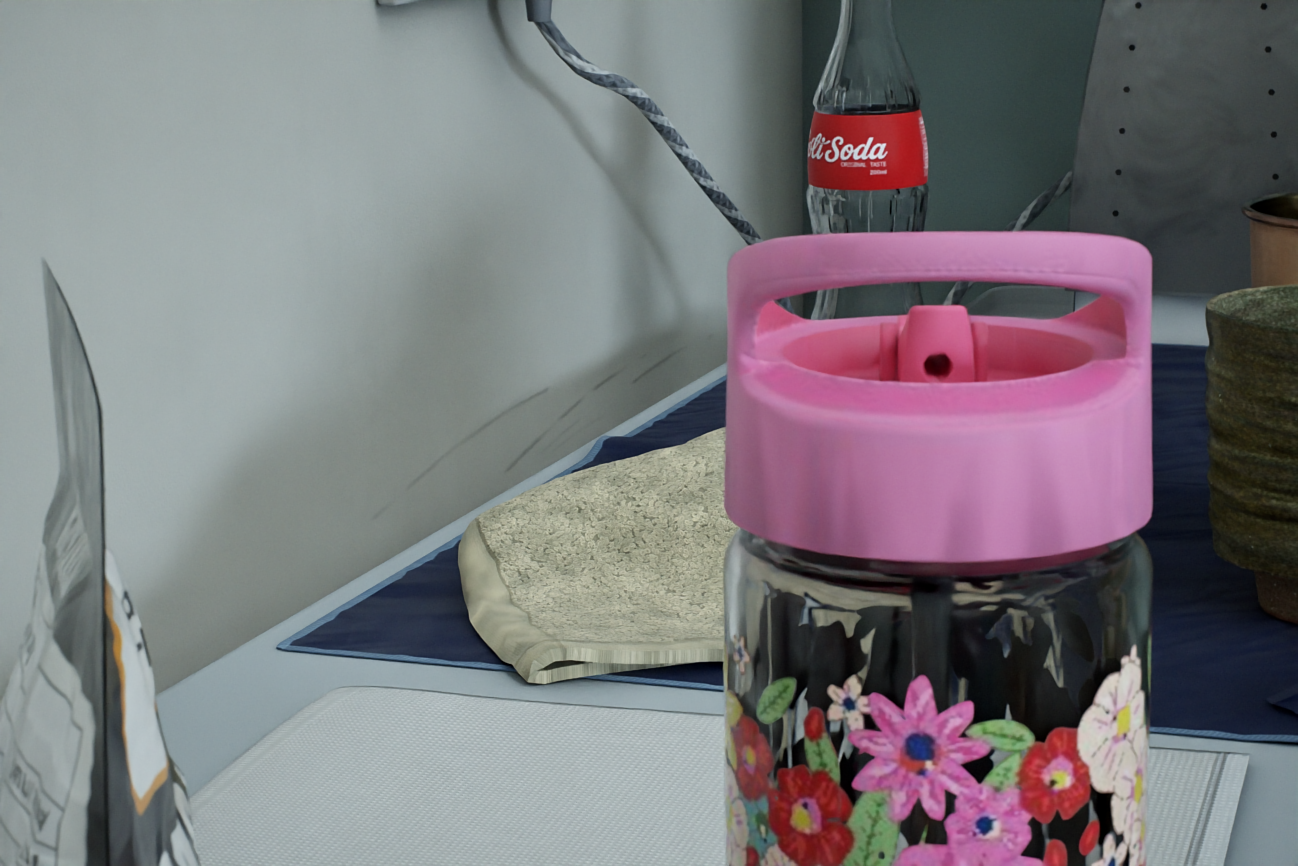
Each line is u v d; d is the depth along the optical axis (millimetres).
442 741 736
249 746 748
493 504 1002
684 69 1372
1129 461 445
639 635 812
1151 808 679
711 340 1434
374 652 827
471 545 868
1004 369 484
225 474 962
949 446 430
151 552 918
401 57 1073
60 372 443
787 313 481
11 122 828
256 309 976
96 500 361
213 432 953
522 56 1183
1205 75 1288
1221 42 1283
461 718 755
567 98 1232
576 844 662
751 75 1469
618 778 706
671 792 695
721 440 871
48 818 368
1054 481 434
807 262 433
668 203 1362
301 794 696
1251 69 1281
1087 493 438
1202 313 1321
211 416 951
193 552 944
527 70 1189
